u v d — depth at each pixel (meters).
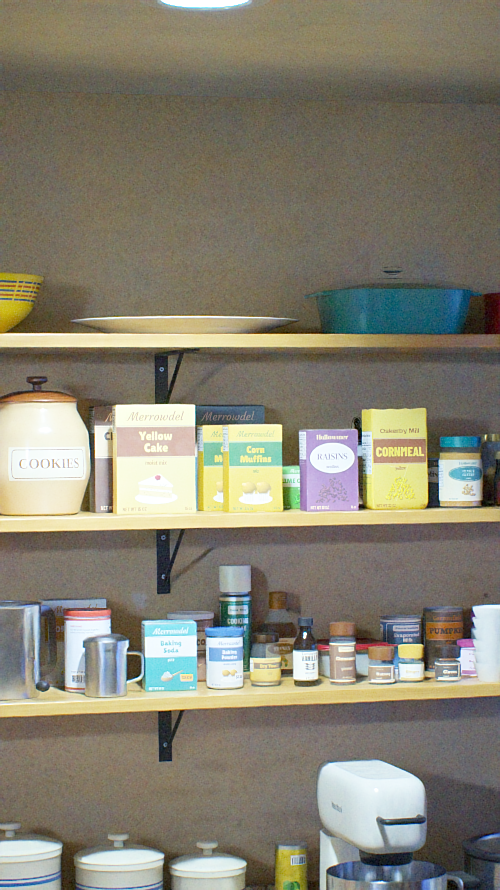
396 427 3.908
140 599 4.030
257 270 4.085
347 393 4.131
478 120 4.196
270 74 3.821
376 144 4.143
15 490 3.754
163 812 4.043
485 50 3.602
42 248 3.981
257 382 4.086
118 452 3.797
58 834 3.993
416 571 4.167
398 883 3.633
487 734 4.205
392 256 4.152
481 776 4.202
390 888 3.632
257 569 4.087
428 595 4.174
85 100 4.000
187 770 4.054
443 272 4.179
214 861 3.913
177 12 3.249
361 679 3.974
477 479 3.944
